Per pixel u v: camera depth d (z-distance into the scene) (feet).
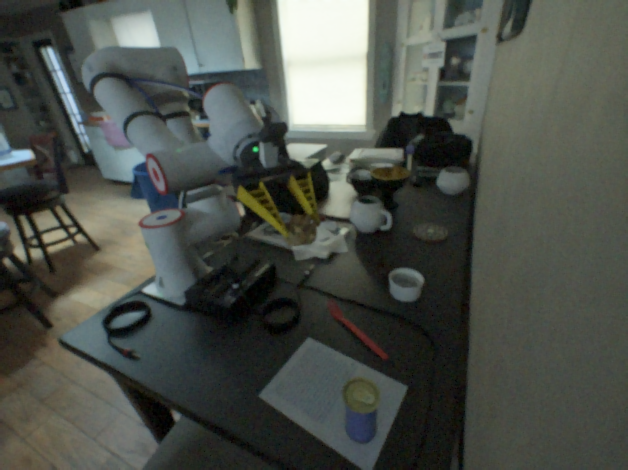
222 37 9.672
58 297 7.024
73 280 7.608
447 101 8.220
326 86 10.056
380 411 1.761
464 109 6.915
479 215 3.197
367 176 4.798
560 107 0.922
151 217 2.637
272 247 3.510
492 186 2.427
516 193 1.383
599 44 0.698
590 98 0.696
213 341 2.311
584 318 0.547
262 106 1.489
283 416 1.772
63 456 3.976
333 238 3.460
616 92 0.573
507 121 2.175
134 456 3.923
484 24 5.720
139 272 7.742
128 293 2.909
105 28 12.414
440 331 2.259
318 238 3.497
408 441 1.613
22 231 8.035
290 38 9.848
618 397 0.414
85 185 14.933
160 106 2.567
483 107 6.107
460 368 2.489
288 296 2.722
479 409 1.383
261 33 10.134
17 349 5.682
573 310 0.597
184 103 2.675
